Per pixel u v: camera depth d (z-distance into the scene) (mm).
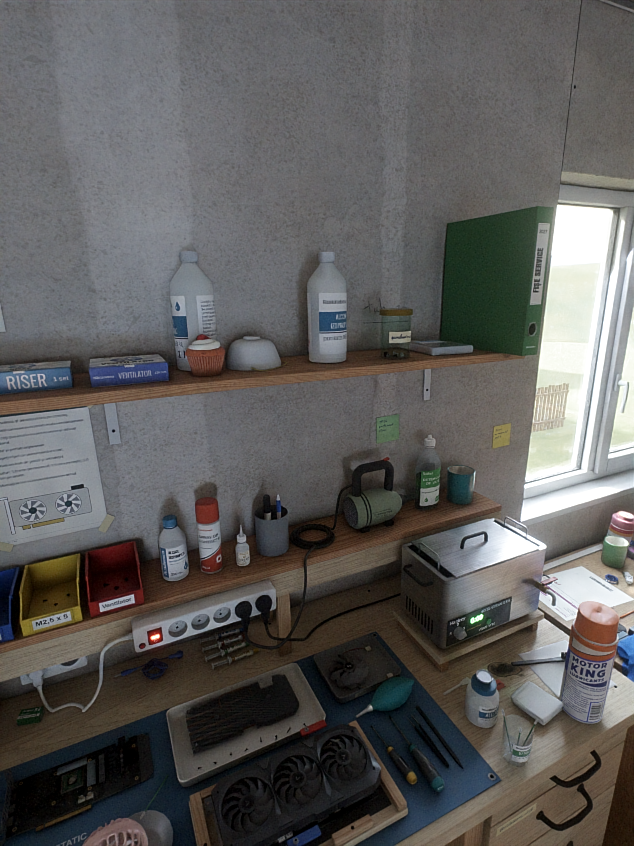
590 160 1401
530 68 1231
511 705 1004
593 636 904
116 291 940
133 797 833
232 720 953
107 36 834
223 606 981
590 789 1056
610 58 1338
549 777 887
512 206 1317
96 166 874
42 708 998
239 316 1060
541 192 1350
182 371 943
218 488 1141
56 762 897
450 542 1176
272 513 1165
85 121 850
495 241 1090
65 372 788
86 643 915
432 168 1179
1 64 782
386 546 1195
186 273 897
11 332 881
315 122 1027
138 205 919
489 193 1272
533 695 1007
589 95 1338
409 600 1172
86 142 859
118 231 916
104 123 863
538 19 1205
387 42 1052
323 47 996
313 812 749
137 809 814
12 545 970
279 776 818
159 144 909
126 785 847
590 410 1937
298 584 1104
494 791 834
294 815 744
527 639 1190
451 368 1366
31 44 792
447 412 1401
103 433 995
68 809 809
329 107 1032
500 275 1090
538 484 1872
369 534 1203
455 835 792
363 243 1147
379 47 1047
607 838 1434
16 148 818
